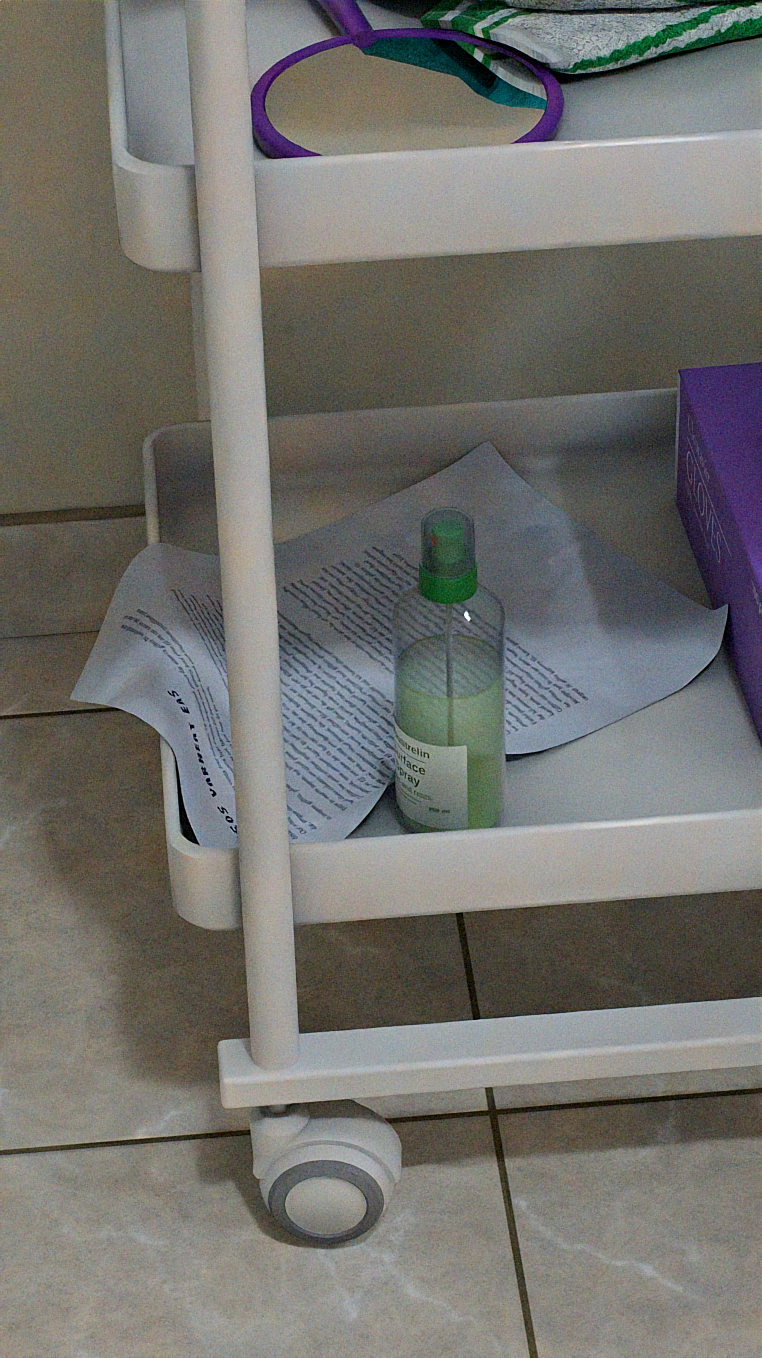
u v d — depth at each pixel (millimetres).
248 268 1215
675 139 1220
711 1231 1504
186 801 1454
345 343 1793
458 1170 1538
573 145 1218
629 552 1634
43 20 1666
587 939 1664
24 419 1803
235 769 1358
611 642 1574
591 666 1560
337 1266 1492
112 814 1751
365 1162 1473
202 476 1685
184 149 1300
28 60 1678
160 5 1402
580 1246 1498
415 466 1692
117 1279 1489
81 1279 1489
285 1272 1490
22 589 1859
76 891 1702
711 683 1548
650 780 1492
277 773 1356
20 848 1731
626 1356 1446
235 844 1458
